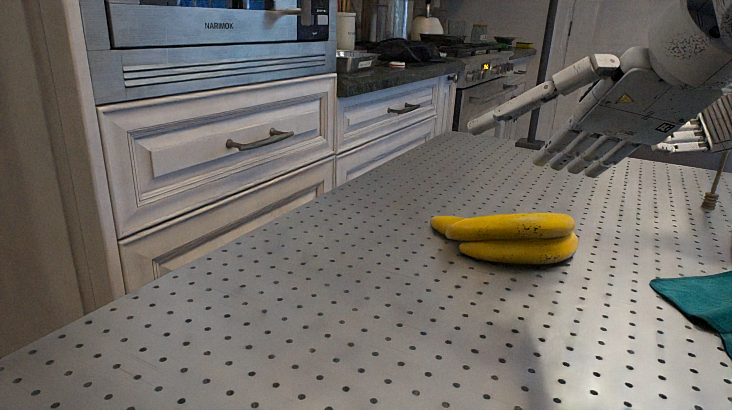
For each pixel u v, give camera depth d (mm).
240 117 958
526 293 540
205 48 834
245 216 1018
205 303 495
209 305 492
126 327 452
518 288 549
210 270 557
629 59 374
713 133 717
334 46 1178
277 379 397
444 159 1038
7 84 741
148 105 756
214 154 903
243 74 929
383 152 1541
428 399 384
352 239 650
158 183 817
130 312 475
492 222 577
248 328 459
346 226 689
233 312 482
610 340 466
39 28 675
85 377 390
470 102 2103
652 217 773
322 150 1233
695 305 527
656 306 526
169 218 839
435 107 1876
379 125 1483
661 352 452
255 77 958
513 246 583
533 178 939
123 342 432
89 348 423
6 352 1068
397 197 808
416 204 782
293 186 1151
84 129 678
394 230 688
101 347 425
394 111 1499
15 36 693
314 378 400
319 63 1136
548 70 3204
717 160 1818
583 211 785
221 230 967
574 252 612
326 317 481
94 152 695
